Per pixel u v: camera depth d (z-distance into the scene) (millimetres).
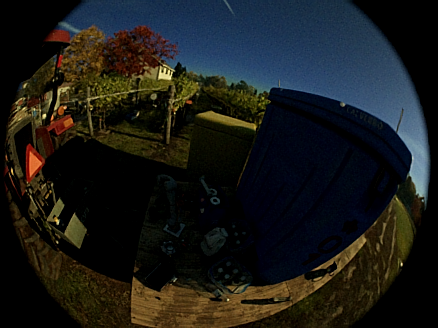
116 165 2305
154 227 1002
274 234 716
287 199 675
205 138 1782
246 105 5089
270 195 843
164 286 603
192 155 1951
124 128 3917
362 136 264
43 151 570
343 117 347
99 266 768
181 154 3244
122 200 1703
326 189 439
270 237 746
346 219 322
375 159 225
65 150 811
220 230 838
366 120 239
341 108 351
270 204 832
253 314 489
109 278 721
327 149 448
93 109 5100
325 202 426
